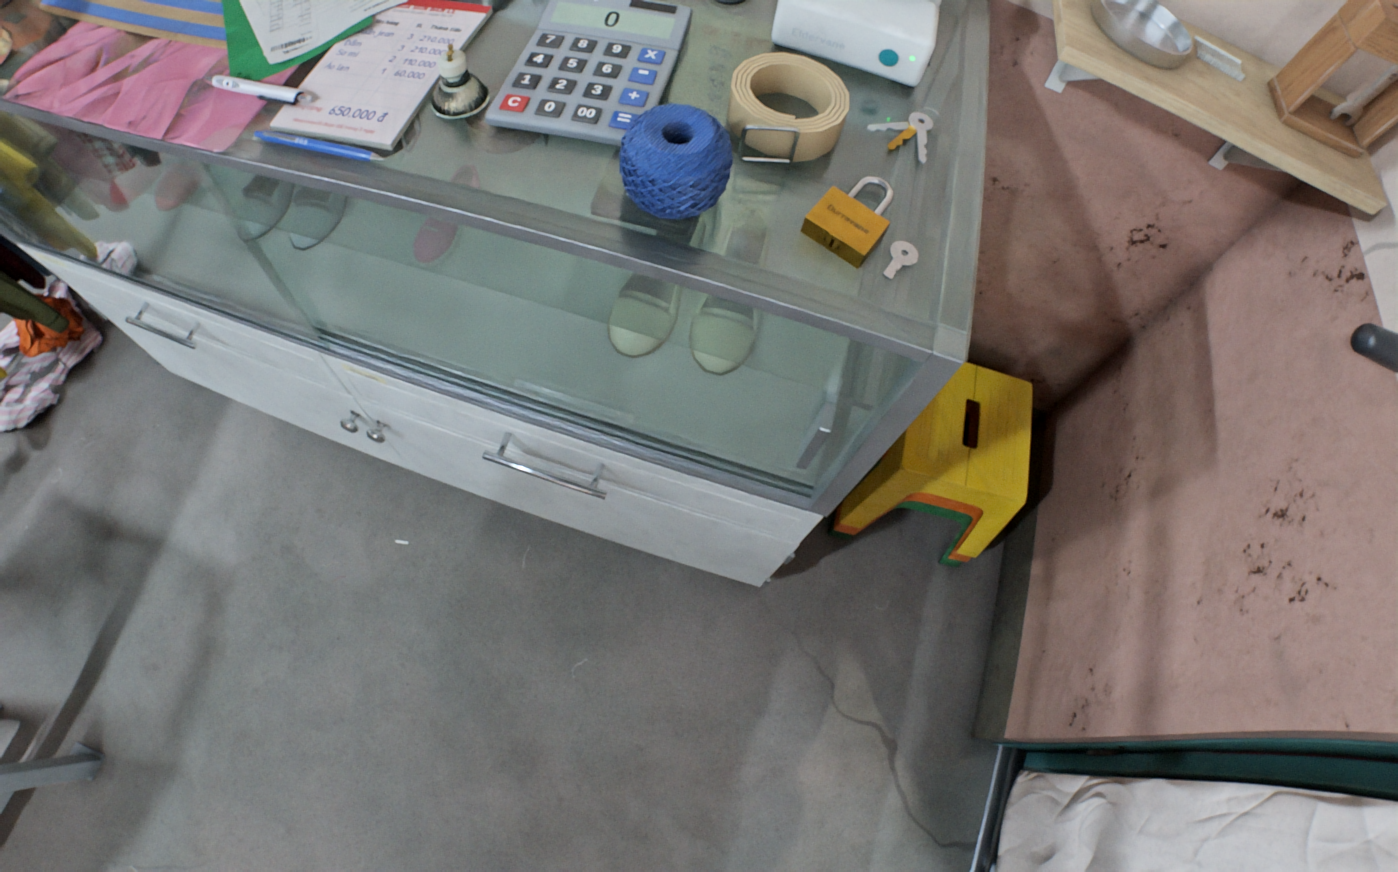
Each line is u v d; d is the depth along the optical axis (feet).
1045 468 4.383
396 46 1.756
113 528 3.943
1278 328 2.375
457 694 3.904
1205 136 2.390
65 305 4.307
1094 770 3.263
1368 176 1.804
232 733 3.563
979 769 4.031
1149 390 3.339
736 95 1.660
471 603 4.142
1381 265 1.888
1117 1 1.951
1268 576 2.099
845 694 4.168
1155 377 3.307
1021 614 4.067
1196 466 2.757
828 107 1.732
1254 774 2.187
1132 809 2.136
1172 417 3.057
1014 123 2.728
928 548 4.615
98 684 3.523
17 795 3.203
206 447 4.289
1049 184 2.951
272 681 3.744
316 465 4.359
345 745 3.666
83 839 3.166
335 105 1.642
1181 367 3.076
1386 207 1.908
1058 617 3.606
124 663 3.605
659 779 3.847
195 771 3.425
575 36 1.789
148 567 3.883
